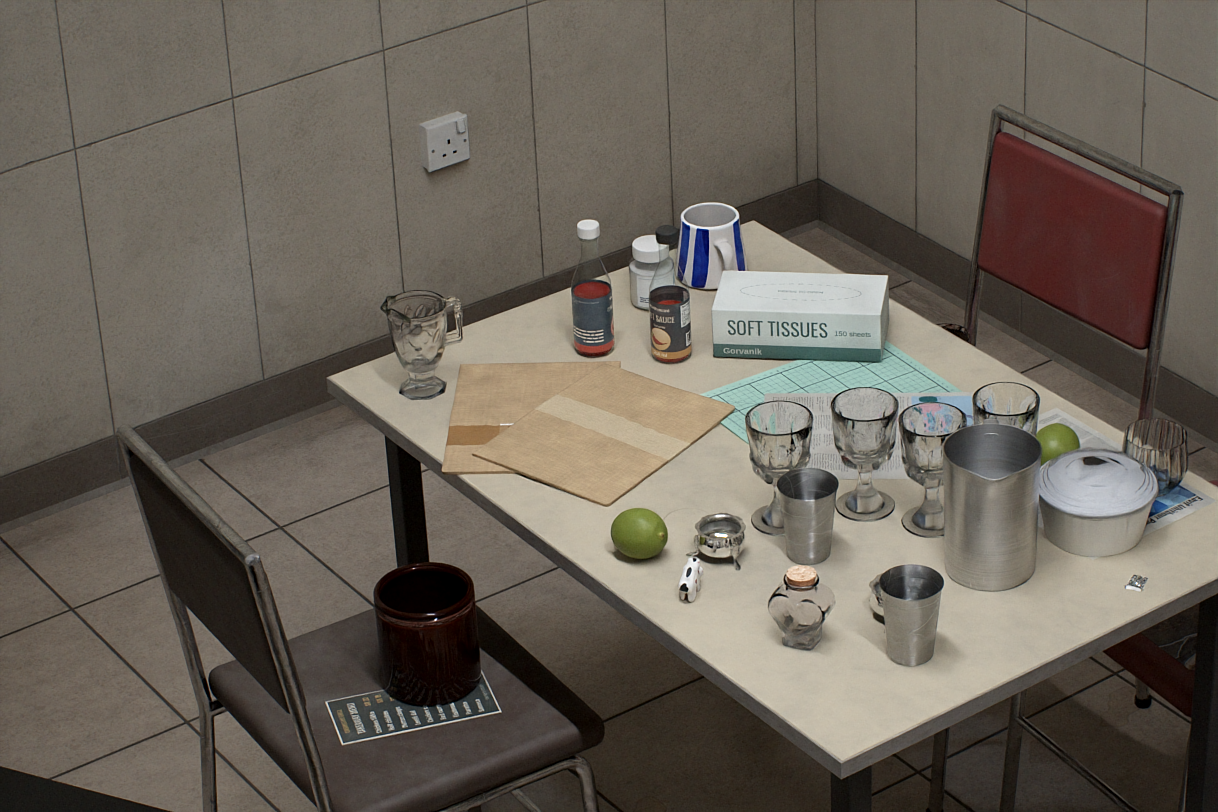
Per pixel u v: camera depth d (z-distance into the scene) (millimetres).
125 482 5380
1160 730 4648
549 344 4212
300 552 5174
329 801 3759
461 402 4075
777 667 3535
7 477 5233
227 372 5425
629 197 5820
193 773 4648
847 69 5886
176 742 4718
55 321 5167
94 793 3338
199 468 5422
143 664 4903
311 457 5440
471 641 3968
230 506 5308
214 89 5174
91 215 5127
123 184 5141
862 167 5953
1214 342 5259
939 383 4074
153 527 3865
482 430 4010
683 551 3753
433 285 5624
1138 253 4344
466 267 5654
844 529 3782
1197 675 3850
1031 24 5386
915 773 4583
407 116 5438
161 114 5131
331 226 5434
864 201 5985
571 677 4833
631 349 4191
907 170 5835
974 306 4663
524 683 4016
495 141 5577
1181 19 5057
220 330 5380
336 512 5279
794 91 5963
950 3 5556
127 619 5017
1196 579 3655
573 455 3940
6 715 4793
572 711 3958
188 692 4833
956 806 4510
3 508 5253
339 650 4096
